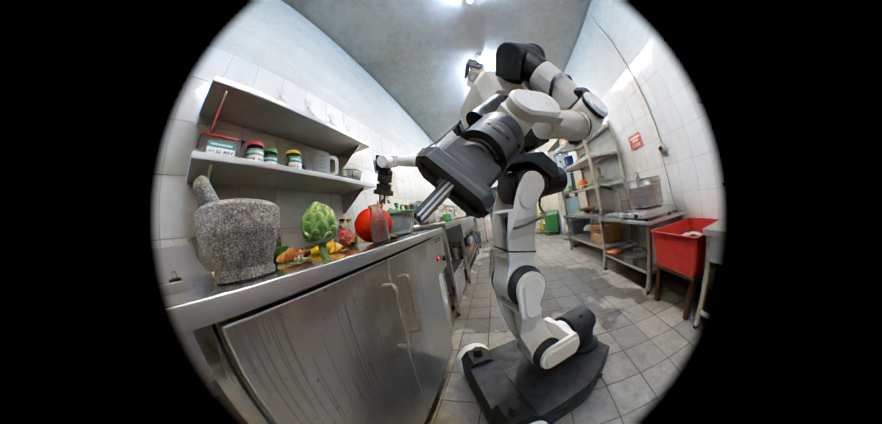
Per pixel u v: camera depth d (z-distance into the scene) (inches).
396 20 46.39
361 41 52.26
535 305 20.16
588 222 104.48
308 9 29.73
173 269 9.18
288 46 29.96
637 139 45.91
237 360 4.72
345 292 13.88
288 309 8.91
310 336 9.71
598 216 66.78
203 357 3.17
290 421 5.32
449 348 33.98
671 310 22.58
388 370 15.85
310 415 6.79
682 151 25.55
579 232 104.26
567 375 19.70
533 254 22.62
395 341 18.46
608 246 63.56
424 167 10.00
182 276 10.54
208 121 15.45
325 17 35.96
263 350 6.42
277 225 11.11
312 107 40.94
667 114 26.95
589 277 60.88
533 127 13.66
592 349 22.15
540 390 18.97
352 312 14.00
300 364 8.19
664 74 20.38
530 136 21.60
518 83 18.75
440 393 28.50
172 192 10.26
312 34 37.41
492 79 19.55
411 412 16.55
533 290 20.19
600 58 46.70
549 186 23.86
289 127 29.70
